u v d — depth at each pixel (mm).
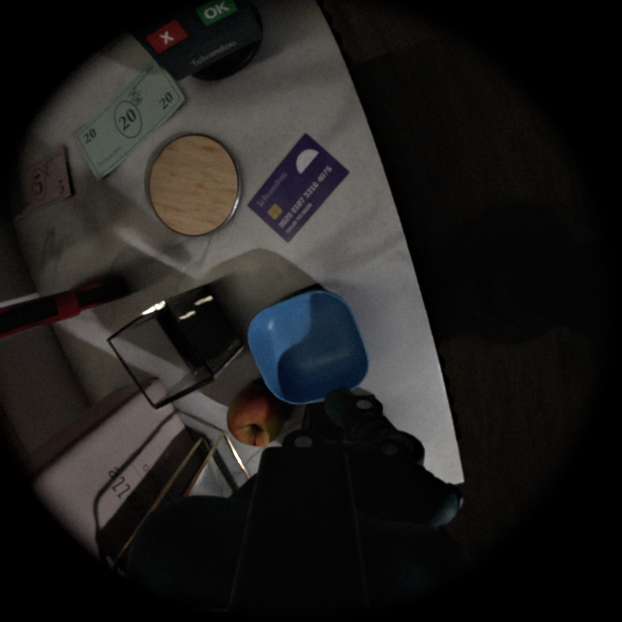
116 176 284
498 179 866
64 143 284
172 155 262
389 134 890
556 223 823
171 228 279
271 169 259
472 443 1102
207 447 345
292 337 290
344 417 154
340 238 264
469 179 882
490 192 880
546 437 1045
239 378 317
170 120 262
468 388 1050
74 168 289
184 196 270
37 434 284
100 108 268
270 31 228
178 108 258
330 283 276
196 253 290
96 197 293
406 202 933
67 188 290
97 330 334
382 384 292
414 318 271
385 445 108
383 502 93
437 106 843
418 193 920
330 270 273
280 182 260
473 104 822
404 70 831
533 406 1024
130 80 257
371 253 263
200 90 251
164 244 293
